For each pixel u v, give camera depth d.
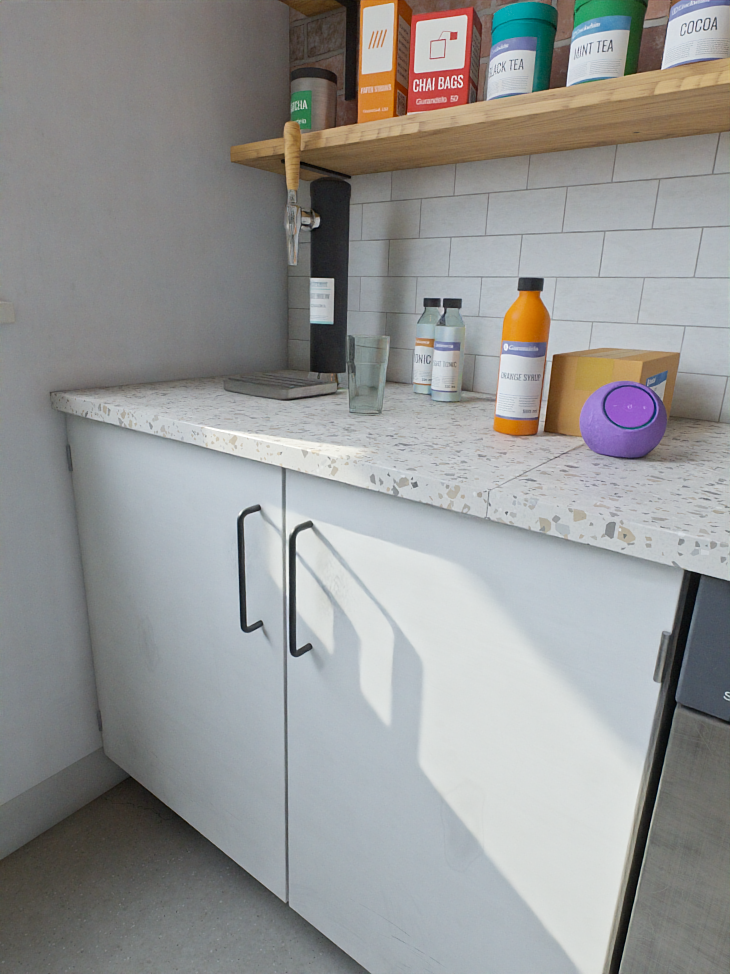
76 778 1.291
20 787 1.193
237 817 1.047
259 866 1.038
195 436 0.853
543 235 1.098
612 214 1.022
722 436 0.883
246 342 1.425
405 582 0.707
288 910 1.109
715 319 0.966
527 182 1.095
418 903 0.813
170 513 0.970
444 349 1.076
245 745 0.983
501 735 0.671
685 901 0.570
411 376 1.332
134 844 1.232
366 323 1.374
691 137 0.933
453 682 0.696
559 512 0.552
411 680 0.734
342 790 0.859
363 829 0.849
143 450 0.978
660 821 0.568
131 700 1.193
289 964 1.019
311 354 1.236
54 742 1.233
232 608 0.924
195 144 1.216
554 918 0.681
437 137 0.988
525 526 0.576
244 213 1.346
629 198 1.002
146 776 1.226
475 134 0.963
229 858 1.208
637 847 0.649
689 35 0.777
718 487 0.626
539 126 0.909
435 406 1.060
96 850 1.216
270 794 0.970
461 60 0.951
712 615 0.501
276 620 0.866
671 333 1.007
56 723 1.228
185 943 1.047
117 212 1.117
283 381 1.122
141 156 1.132
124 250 1.142
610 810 0.609
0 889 1.131
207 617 0.970
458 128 0.933
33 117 0.976
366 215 1.313
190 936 1.059
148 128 1.132
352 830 0.864
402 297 1.303
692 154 0.937
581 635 0.588
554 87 1.044
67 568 1.179
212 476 0.884
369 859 0.855
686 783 0.545
